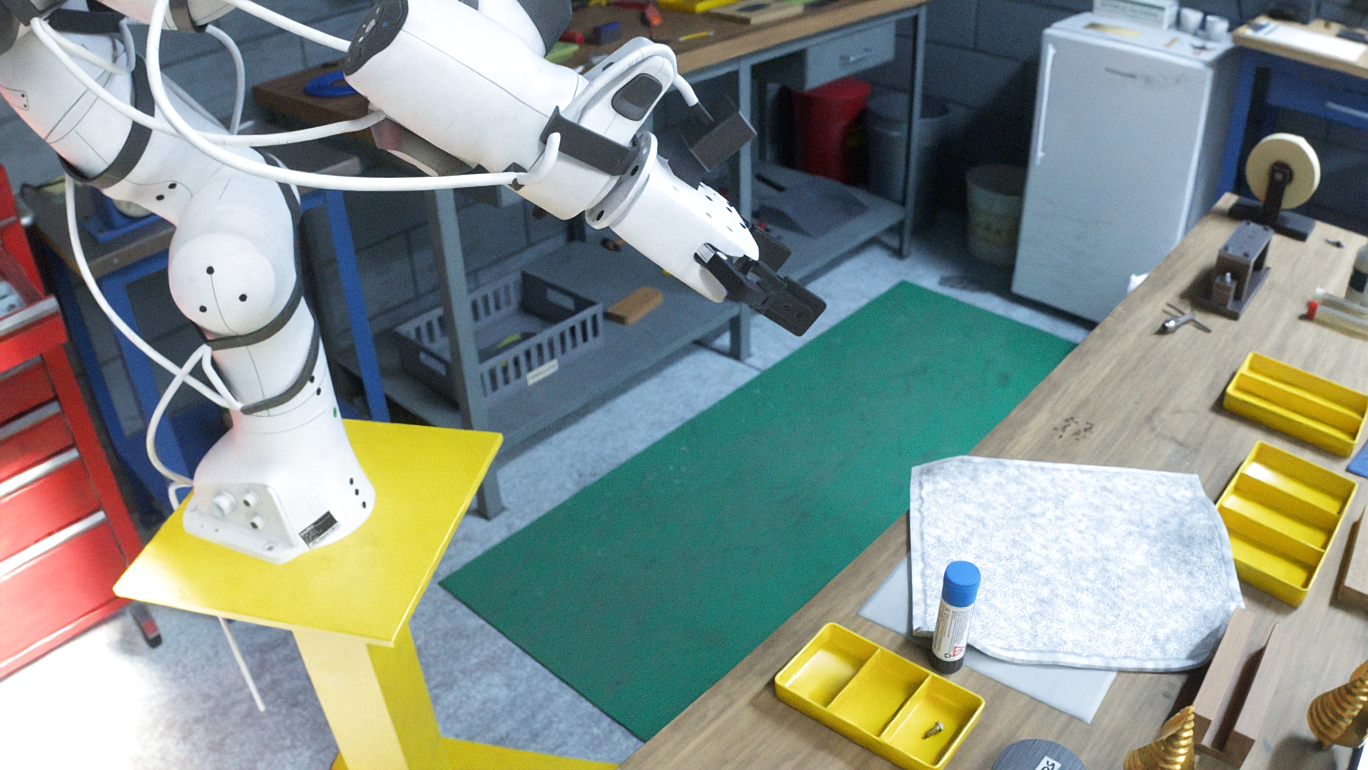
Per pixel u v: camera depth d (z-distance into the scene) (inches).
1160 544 31.82
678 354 110.62
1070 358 42.56
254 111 85.53
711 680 71.91
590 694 71.14
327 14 87.25
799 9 96.00
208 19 26.38
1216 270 46.00
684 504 88.90
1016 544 32.61
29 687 70.90
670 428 99.04
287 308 34.69
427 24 22.56
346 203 96.48
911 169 122.14
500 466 94.78
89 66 29.67
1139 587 30.49
